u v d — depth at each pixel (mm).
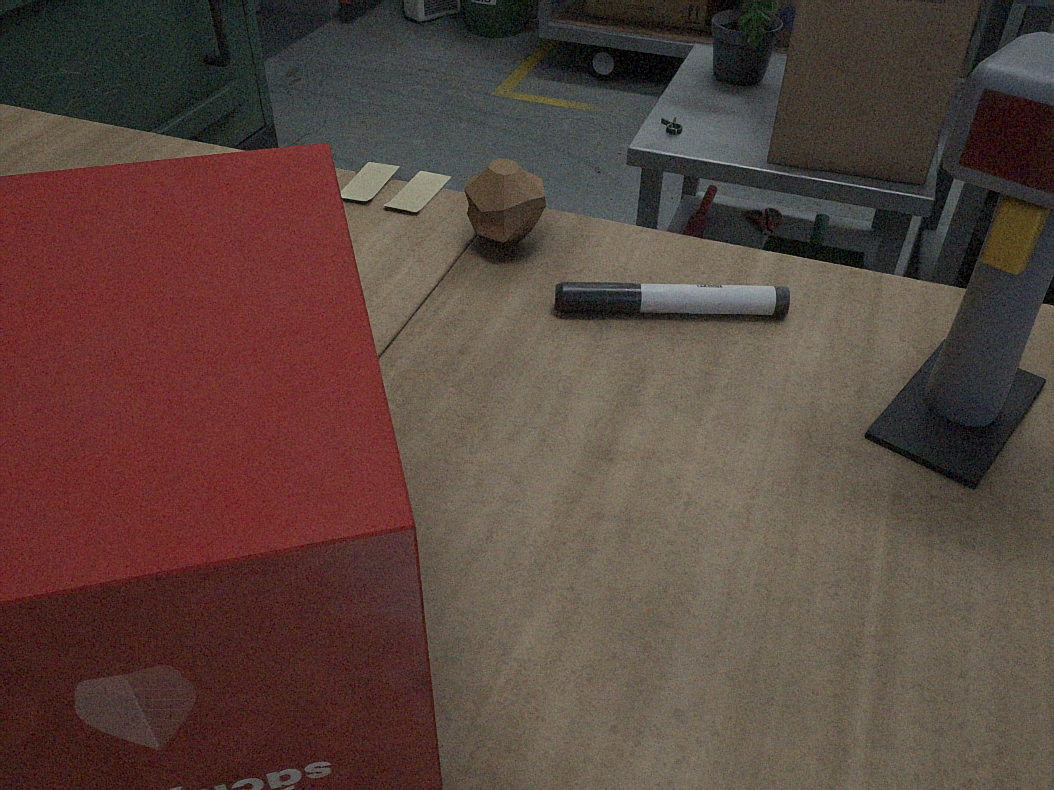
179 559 197
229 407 234
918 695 353
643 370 502
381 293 556
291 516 206
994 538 413
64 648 201
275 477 216
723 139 1592
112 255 288
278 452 222
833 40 1373
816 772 329
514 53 3306
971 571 399
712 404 481
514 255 590
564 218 626
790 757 333
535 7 3561
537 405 479
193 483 214
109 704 217
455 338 522
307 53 3288
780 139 1491
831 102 1430
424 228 615
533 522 418
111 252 290
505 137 2780
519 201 563
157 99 1850
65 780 231
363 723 249
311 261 287
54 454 221
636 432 464
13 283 276
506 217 565
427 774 275
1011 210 362
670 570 397
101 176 328
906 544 410
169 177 328
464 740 337
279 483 214
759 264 584
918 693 353
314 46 3341
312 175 330
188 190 321
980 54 1717
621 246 600
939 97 1379
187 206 312
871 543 410
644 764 331
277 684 228
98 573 194
